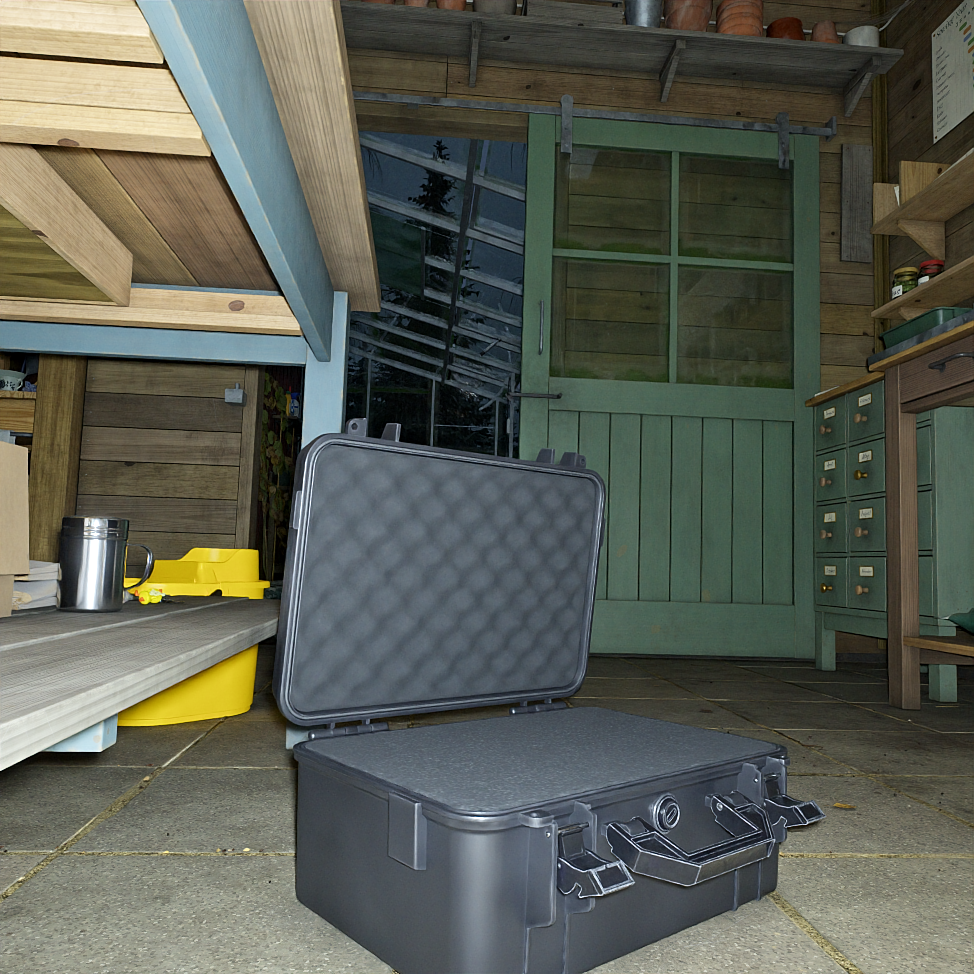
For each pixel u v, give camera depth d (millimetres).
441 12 2806
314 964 625
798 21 2993
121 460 2809
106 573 907
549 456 976
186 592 1508
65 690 393
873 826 1015
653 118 3033
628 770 694
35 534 2677
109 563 910
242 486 2837
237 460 2843
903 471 1971
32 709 343
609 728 875
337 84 788
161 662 507
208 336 1384
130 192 1039
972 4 2644
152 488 2811
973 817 1070
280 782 1130
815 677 2484
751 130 3115
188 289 1388
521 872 578
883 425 2351
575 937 612
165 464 2821
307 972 612
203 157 941
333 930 683
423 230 4352
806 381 2986
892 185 2866
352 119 873
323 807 704
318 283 1190
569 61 3045
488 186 3743
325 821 701
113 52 537
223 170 705
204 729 1460
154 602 1094
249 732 1444
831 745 1493
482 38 2928
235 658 1589
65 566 900
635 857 595
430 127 3067
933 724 1743
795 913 749
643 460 2920
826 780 1238
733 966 643
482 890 561
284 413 5236
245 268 1299
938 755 1438
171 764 1218
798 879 832
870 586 2385
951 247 2710
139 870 799
